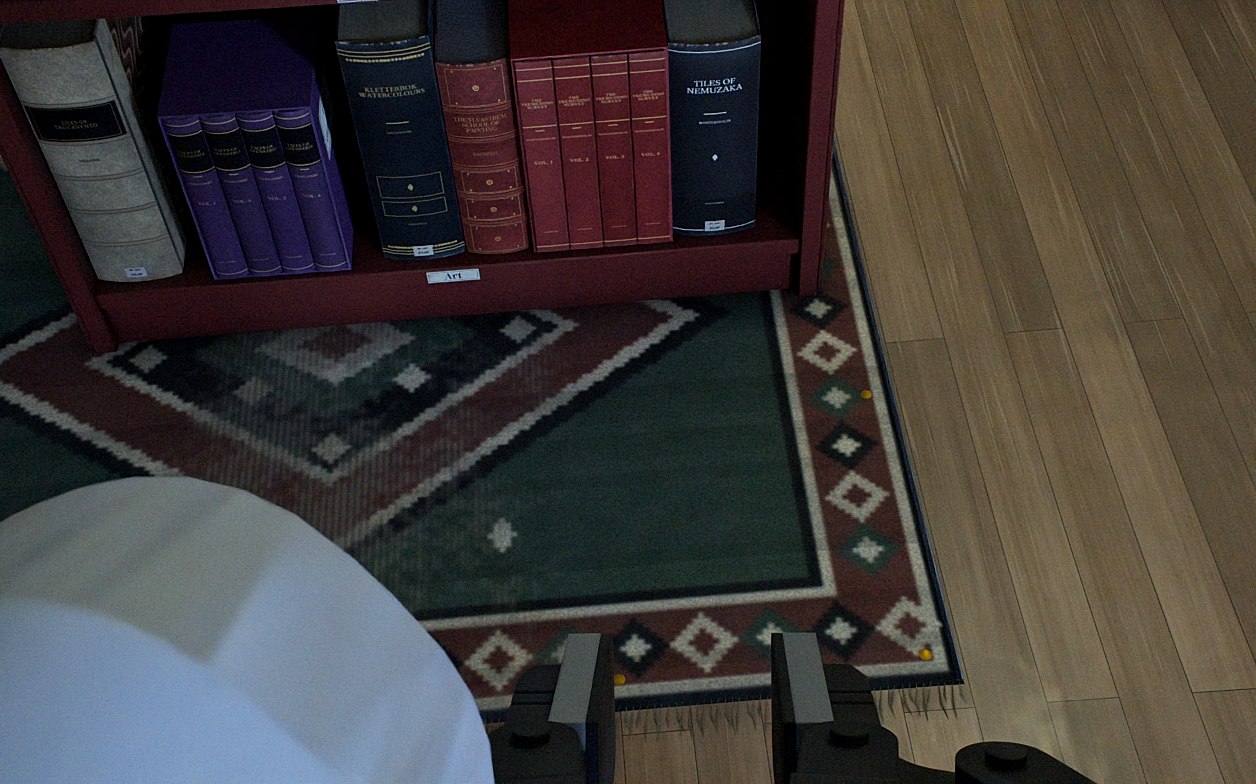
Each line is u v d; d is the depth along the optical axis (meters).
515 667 1.478
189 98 1.551
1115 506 1.574
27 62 1.488
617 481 1.613
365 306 1.751
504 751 0.198
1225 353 1.694
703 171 1.645
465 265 1.702
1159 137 1.915
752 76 1.563
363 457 1.647
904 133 1.943
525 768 0.194
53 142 1.561
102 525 0.056
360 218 1.756
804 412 1.660
